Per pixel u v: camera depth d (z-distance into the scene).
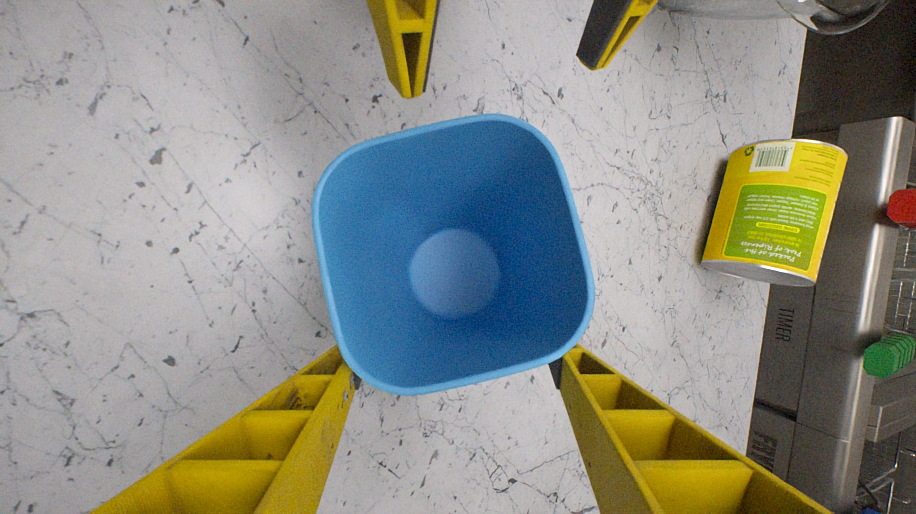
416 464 0.237
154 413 0.174
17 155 0.146
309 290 0.198
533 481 0.282
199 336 0.178
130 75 0.158
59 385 0.158
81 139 0.153
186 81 0.166
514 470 0.273
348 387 0.097
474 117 0.094
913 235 0.791
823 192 0.281
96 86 0.153
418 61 0.068
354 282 0.108
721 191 0.331
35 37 0.144
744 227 0.298
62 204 0.153
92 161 0.155
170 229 0.169
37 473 0.158
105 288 0.161
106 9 0.152
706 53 0.319
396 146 0.098
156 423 0.174
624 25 0.086
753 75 0.352
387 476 0.229
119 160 0.159
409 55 0.070
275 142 0.184
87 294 0.159
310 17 0.185
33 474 0.157
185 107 0.167
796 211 0.282
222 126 0.174
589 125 0.271
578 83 0.262
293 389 0.090
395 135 0.094
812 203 0.281
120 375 0.167
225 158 0.176
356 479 0.220
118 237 0.161
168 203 0.168
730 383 0.390
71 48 0.149
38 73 0.146
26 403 0.154
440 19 0.214
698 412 0.369
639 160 0.297
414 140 0.097
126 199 0.161
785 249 0.281
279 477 0.061
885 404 0.538
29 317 0.152
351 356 0.089
